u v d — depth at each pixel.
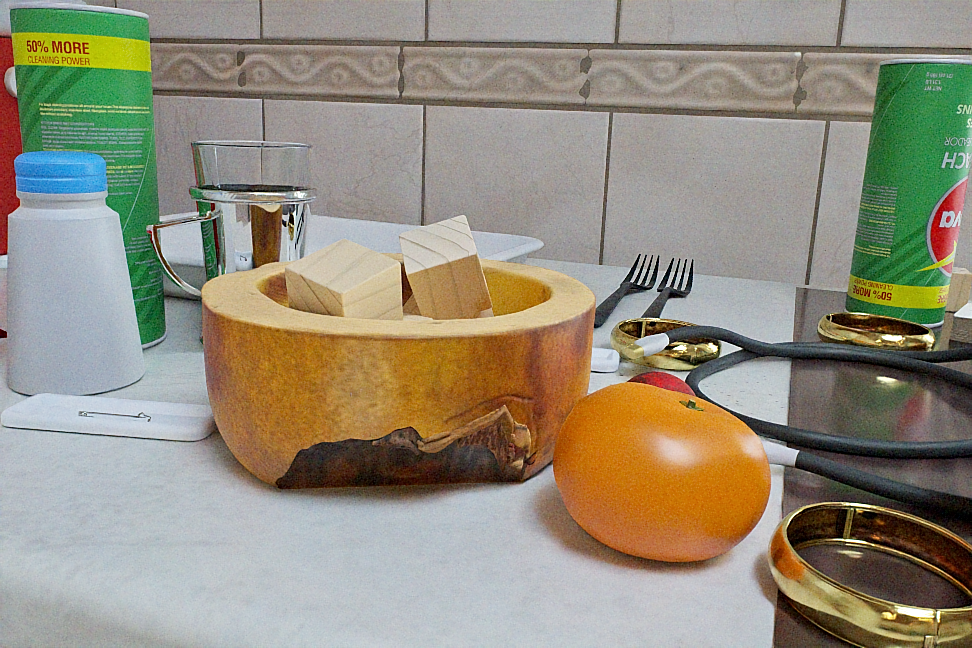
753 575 0.264
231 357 0.293
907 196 0.574
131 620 0.242
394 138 0.952
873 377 0.473
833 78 0.792
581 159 0.887
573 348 0.315
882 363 0.494
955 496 0.306
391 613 0.237
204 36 1.006
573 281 0.375
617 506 0.254
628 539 0.257
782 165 0.823
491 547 0.275
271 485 0.313
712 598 0.250
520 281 0.387
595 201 0.892
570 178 0.895
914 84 0.560
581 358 0.324
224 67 1.006
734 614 0.243
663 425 0.258
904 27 0.763
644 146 0.862
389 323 0.289
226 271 0.457
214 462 0.331
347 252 0.319
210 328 0.303
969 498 0.304
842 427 0.392
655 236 0.879
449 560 0.266
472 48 0.901
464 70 0.909
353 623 0.231
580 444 0.264
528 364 0.295
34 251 0.381
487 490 0.316
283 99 0.991
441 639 0.226
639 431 0.257
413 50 0.922
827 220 0.820
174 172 1.062
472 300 0.358
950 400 0.438
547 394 0.306
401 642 0.224
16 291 0.388
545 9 0.866
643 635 0.231
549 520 0.294
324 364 0.275
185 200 1.066
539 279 0.377
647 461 0.251
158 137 1.059
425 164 0.948
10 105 0.721
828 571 0.265
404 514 0.295
